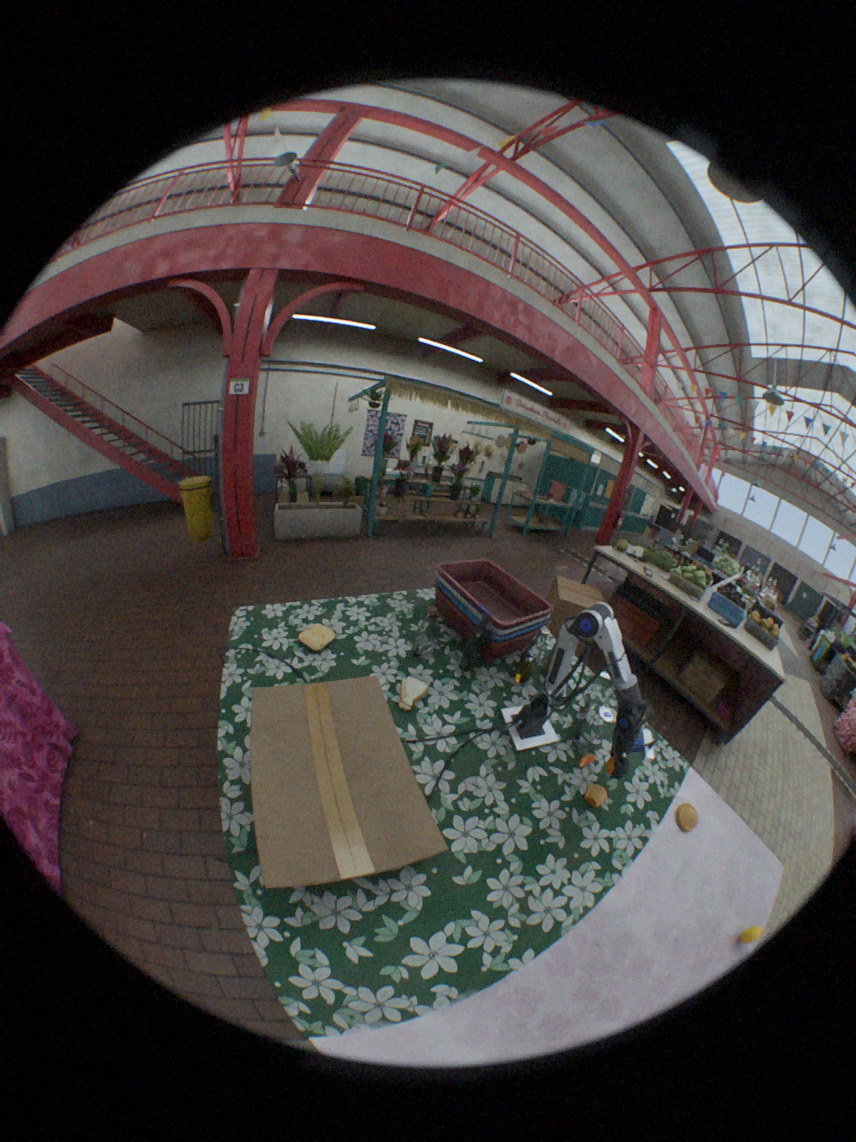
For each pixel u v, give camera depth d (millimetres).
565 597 2169
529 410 3965
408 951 163
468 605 967
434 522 4377
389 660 884
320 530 3537
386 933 196
